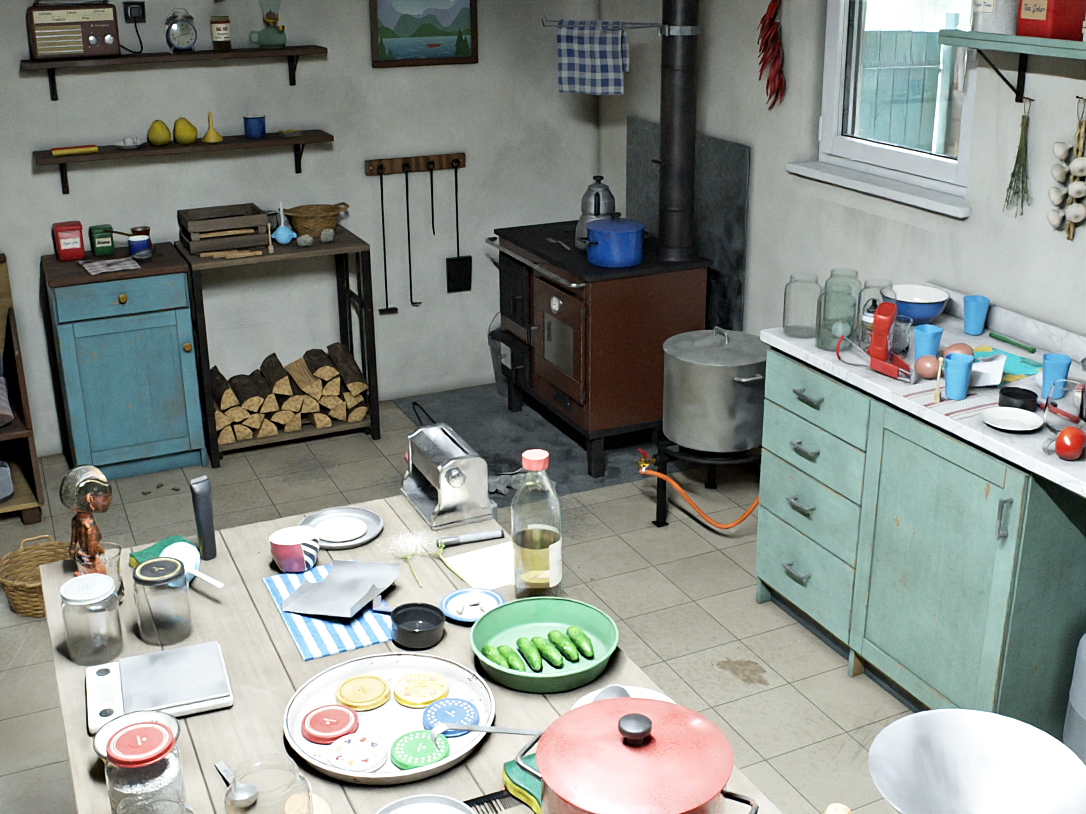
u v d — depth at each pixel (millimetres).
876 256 3848
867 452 3081
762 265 4433
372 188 5054
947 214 3477
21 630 3533
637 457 4753
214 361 4972
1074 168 3002
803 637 3508
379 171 5024
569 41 4463
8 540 4080
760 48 4078
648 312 4447
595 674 1875
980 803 1249
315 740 1727
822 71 4070
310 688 1832
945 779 1261
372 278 5172
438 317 5362
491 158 5250
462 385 5513
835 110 4013
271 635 2007
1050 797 1202
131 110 4541
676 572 3882
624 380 4488
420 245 5224
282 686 1867
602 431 4512
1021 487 2609
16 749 2995
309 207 4911
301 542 2170
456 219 5213
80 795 1614
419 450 2442
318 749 1717
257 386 4848
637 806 1347
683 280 4473
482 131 5195
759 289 4473
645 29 4934
